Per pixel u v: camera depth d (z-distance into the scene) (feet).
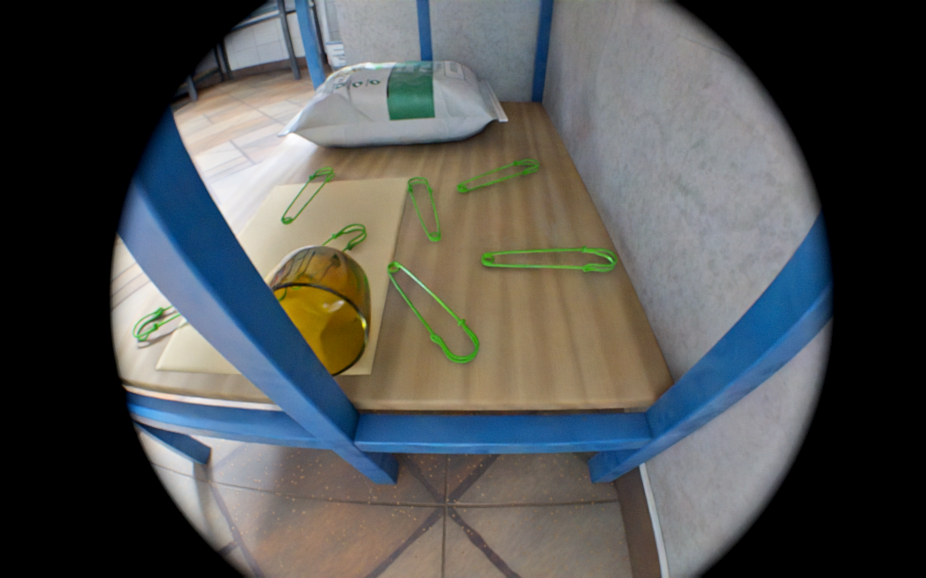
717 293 0.675
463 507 1.078
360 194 1.362
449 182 1.425
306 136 1.542
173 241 0.263
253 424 0.744
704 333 0.719
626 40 1.012
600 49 1.250
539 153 1.633
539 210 1.270
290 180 1.475
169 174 0.248
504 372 0.788
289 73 6.148
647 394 0.742
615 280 1.003
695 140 0.722
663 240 0.895
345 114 1.505
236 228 1.217
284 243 1.138
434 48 2.211
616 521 1.031
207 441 1.198
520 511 1.067
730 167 0.613
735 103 0.567
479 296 0.959
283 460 1.170
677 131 0.793
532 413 1.311
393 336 0.862
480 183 1.417
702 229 0.722
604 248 1.110
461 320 0.850
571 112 1.717
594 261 1.064
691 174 0.751
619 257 1.079
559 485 1.123
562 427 0.749
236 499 1.056
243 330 0.370
